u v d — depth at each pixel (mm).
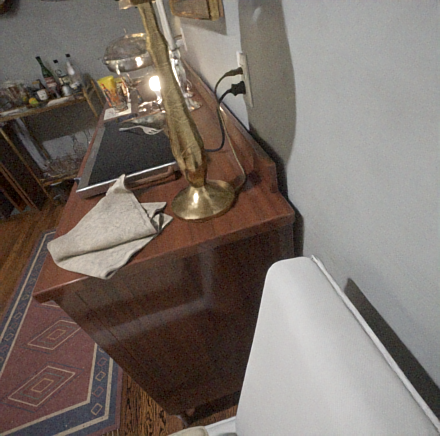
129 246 527
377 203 310
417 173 242
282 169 598
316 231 515
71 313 555
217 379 888
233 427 644
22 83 2218
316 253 551
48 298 499
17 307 1690
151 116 1043
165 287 583
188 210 564
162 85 448
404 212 272
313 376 265
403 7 208
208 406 1109
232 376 904
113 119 1233
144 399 1170
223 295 649
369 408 226
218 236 522
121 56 1314
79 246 512
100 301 557
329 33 301
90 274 481
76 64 2398
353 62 278
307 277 338
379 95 257
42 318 1591
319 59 334
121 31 2350
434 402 321
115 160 784
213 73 1035
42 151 2659
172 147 509
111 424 1115
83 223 575
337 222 421
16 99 2216
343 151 345
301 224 586
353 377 245
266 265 628
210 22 831
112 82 1365
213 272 595
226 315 698
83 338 1442
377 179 298
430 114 212
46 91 2348
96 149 884
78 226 573
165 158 734
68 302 537
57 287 491
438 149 215
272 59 470
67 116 2605
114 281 537
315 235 526
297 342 291
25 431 1155
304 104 408
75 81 2231
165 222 573
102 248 525
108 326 607
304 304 307
